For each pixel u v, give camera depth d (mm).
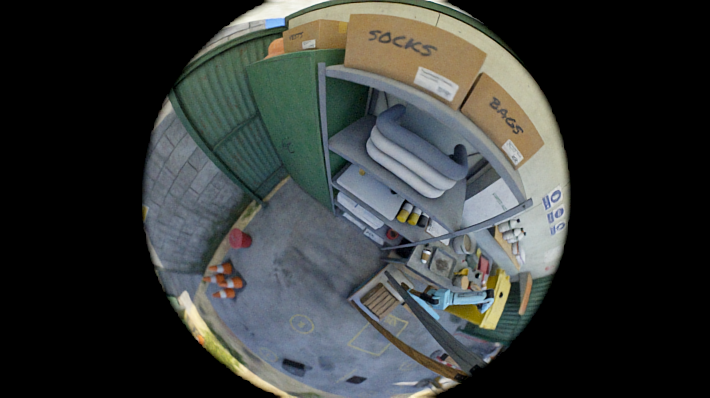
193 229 754
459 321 1129
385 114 450
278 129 881
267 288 1247
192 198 681
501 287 585
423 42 134
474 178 643
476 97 191
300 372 494
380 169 591
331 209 1721
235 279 1078
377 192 941
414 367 689
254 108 804
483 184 532
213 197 1006
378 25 133
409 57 194
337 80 435
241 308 958
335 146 624
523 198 160
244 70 437
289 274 1407
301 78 369
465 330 879
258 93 611
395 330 1161
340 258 1602
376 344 1035
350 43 215
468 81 155
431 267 862
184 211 582
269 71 387
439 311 1285
